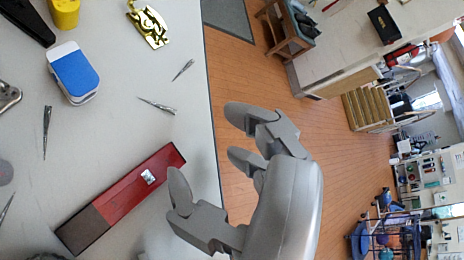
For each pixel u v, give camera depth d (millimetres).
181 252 198
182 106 262
